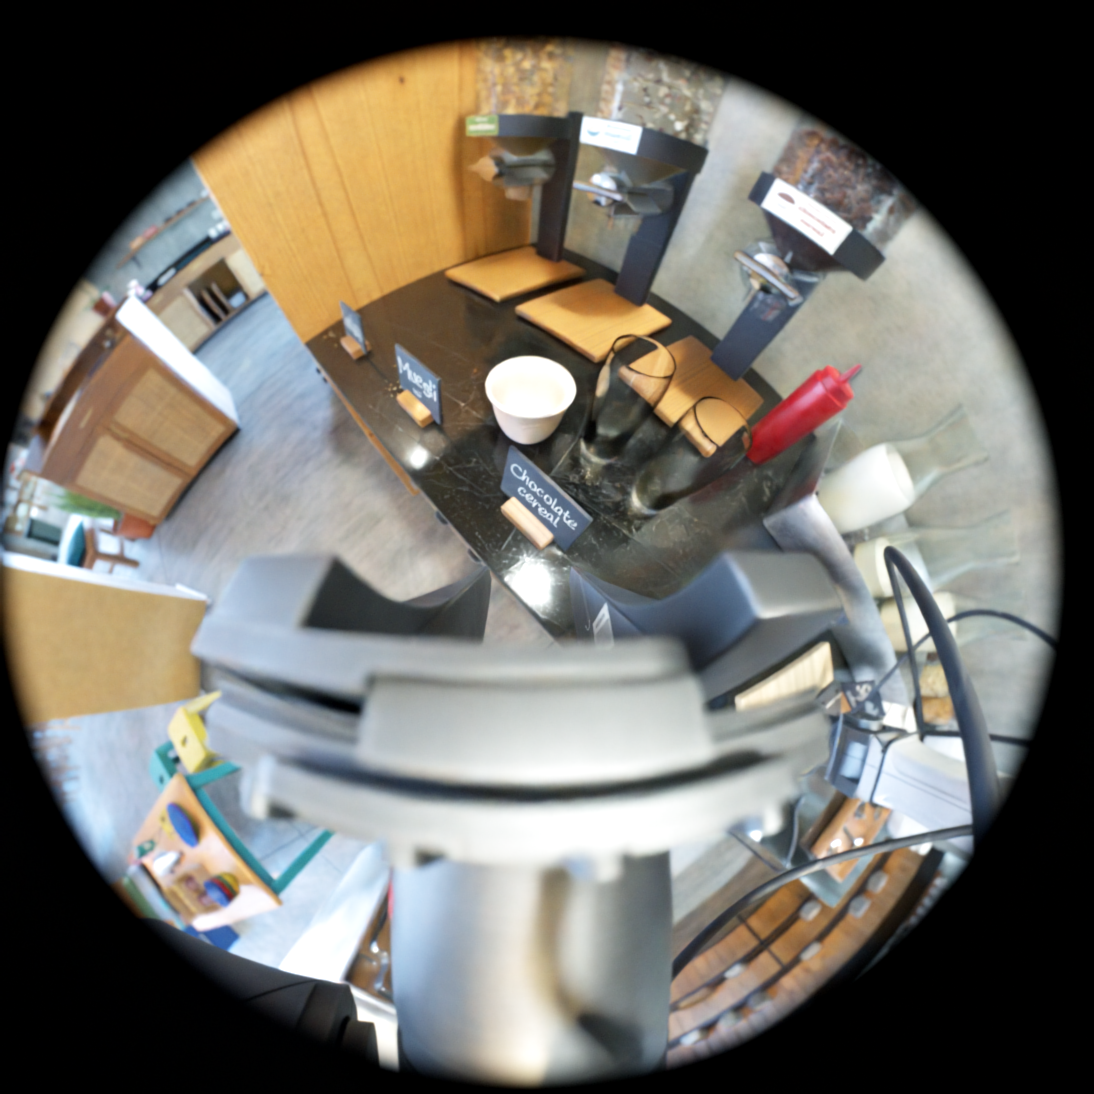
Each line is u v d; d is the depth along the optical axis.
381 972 0.177
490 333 0.366
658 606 0.052
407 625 0.054
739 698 0.271
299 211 0.165
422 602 0.077
